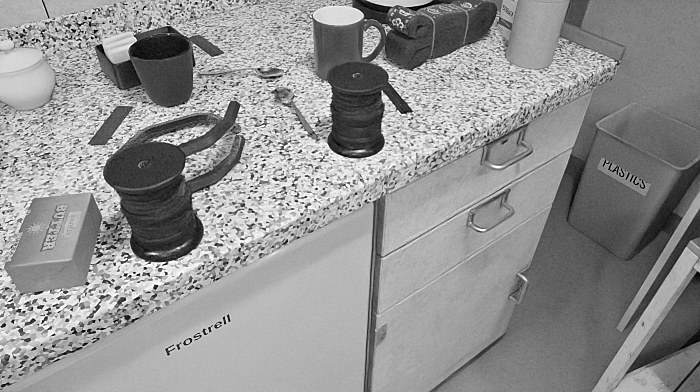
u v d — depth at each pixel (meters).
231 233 0.574
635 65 1.736
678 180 1.522
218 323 0.646
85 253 0.525
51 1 0.861
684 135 1.661
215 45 0.931
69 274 0.501
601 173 1.699
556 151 1.004
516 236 1.120
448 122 0.749
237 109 0.650
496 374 1.451
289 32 0.976
